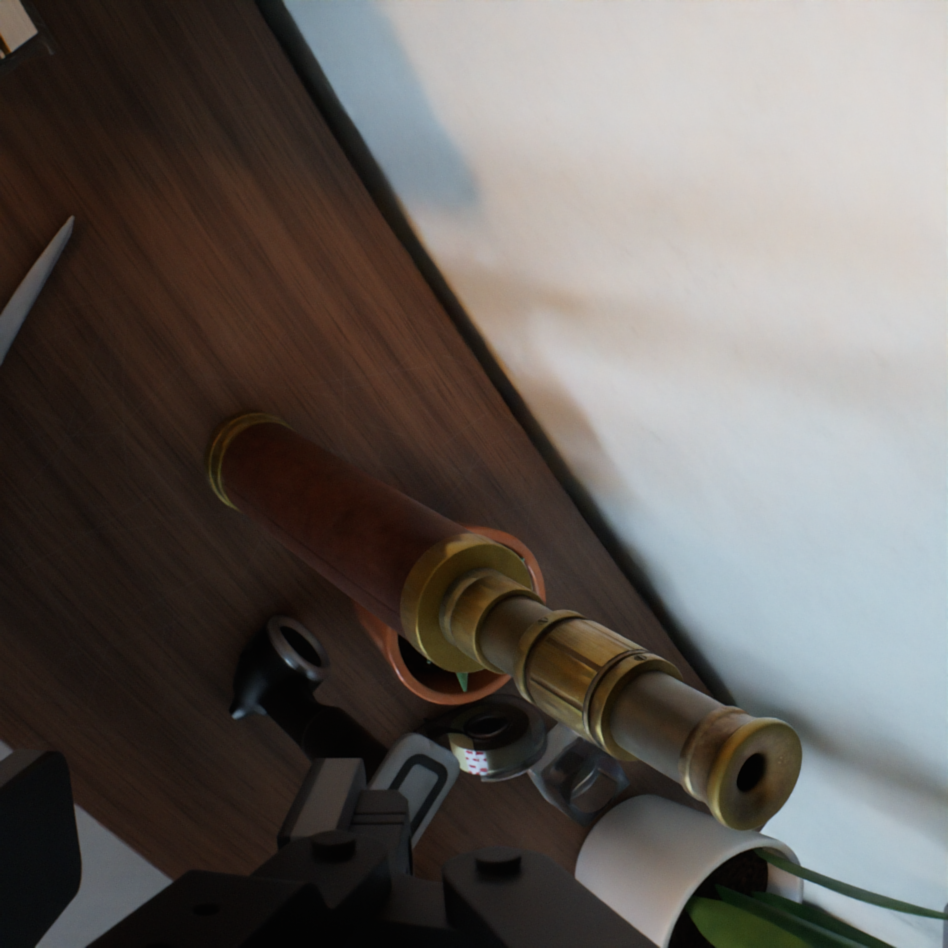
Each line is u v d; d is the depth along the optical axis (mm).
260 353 612
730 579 767
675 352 581
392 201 677
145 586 575
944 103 352
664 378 610
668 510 746
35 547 522
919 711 730
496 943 96
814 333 489
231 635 621
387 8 518
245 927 81
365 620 648
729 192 454
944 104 352
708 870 788
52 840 129
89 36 501
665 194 484
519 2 449
